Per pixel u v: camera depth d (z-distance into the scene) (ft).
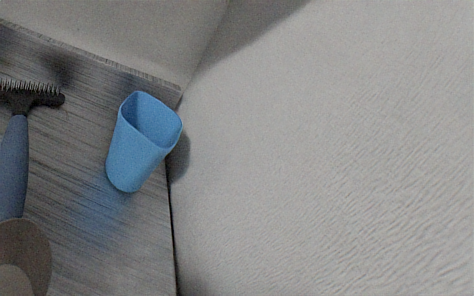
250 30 0.708
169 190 0.855
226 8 0.927
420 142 0.239
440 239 0.187
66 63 1.133
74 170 0.788
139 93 0.836
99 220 0.655
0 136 0.835
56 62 1.147
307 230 0.330
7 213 0.536
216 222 0.544
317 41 0.451
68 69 1.139
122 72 1.065
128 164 0.696
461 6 0.239
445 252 0.180
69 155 0.838
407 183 0.235
